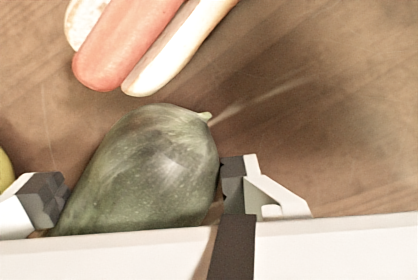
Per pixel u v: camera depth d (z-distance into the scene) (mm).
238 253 58
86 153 150
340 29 112
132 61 102
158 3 92
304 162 128
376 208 126
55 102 146
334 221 67
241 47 121
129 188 90
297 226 66
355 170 124
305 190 131
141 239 67
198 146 98
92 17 103
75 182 156
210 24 98
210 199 104
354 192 126
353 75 115
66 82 142
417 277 52
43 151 155
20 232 108
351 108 118
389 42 110
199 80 129
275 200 86
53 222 112
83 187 103
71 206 106
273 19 116
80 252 65
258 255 60
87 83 100
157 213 91
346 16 111
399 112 115
